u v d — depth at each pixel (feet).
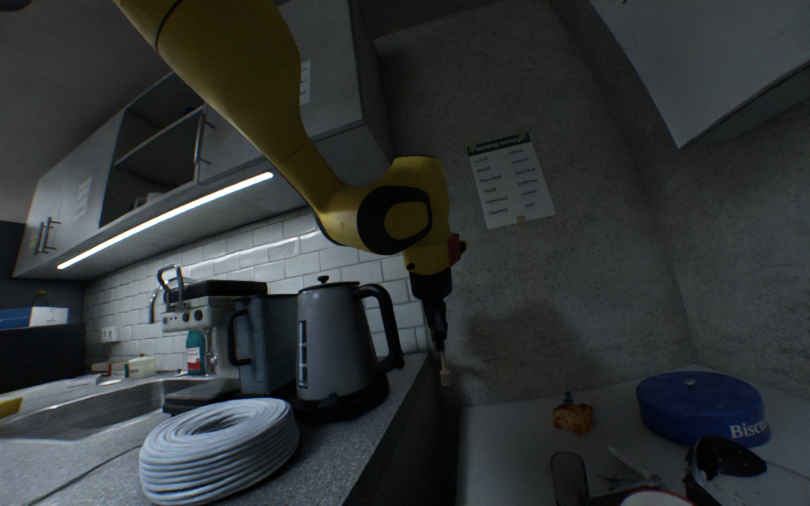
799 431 0.791
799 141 0.854
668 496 0.520
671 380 1.262
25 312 2.381
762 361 1.146
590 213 2.125
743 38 0.713
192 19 0.430
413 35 2.971
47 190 3.043
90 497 0.570
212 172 1.890
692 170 1.510
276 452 0.736
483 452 1.359
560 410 1.470
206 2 0.426
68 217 2.598
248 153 1.823
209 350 2.477
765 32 0.658
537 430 1.456
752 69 0.714
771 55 0.658
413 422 1.307
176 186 2.312
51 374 2.415
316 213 1.155
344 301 1.335
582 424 1.304
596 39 2.093
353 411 1.113
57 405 1.509
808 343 0.935
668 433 1.005
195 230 2.817
